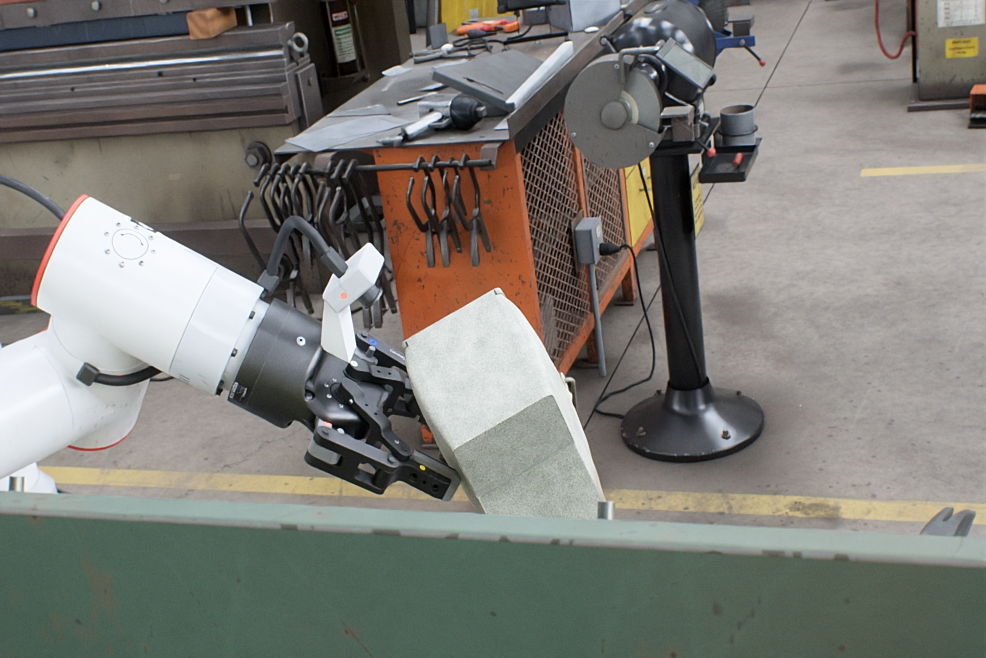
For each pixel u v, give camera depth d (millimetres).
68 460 4201
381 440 922
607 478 3602
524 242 3573
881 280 4525
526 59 3998
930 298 4336
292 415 924
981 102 6002
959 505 3233
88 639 452
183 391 4556
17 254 5473
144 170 5273
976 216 4925
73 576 443
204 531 417
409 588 399
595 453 3736
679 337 3649
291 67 4940
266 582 416
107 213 919
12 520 443
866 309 4333
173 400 4501
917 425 3611
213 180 5186
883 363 3970
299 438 4099
